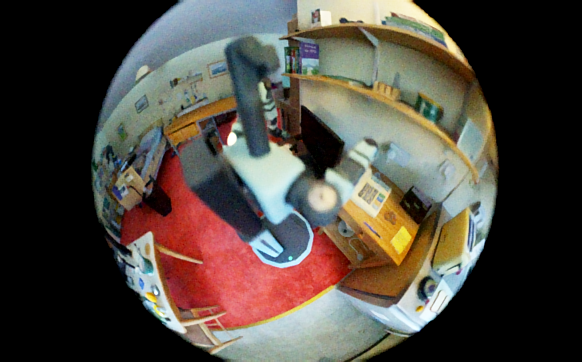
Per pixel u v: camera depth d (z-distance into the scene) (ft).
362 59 1.531
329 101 2.822
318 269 2.998
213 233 3.708
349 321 1.505
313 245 3.554
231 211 0.864
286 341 1.077
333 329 1.370
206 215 4.187
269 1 1.670
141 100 3.591
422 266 0.660
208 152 0.719
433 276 0.444
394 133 1.816
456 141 0.572
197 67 5.904
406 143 1.669
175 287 1.664
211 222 4.004
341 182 0.983
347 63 1.835
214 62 6.507
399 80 1.118
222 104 3.568
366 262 2.046
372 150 1.241
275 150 1.191
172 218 3.836
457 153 0.537
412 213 1.541
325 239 3.665
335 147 2.069
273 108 2.022
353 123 2.561
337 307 2.002
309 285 2.651
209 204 0.688
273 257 2.628
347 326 1.358
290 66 2.561
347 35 1.285
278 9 2.551
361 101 2.109
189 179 0.562
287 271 2.991
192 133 3.362
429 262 0.641
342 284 2.375
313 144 2.983
